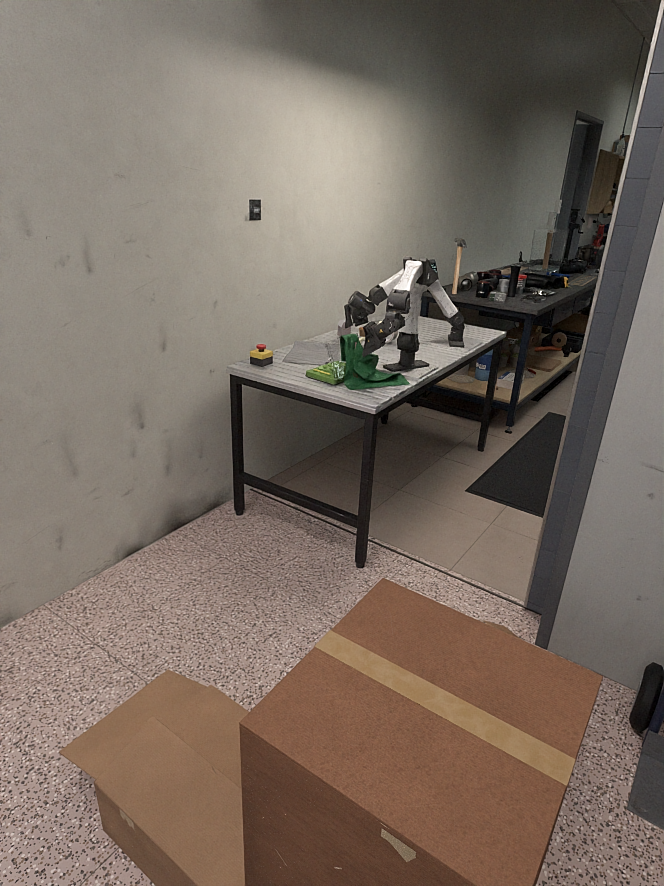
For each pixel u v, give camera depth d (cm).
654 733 159.9
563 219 663.5
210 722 144.8
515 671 95.8
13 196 163.0
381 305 345.4
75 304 187.0
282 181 248.7
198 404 244.3
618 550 173.5
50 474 196.4
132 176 191.0
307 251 275.2
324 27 243.9
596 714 175.7
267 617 207.4
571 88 510.7
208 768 129.2
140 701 155.9
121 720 149.9
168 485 242.9
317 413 320.8
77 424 199.6
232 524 260.4
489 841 71.0
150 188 197.6
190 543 245.9
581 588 184.4
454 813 73.9
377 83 283.7
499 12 365.1
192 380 237.7
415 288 229.9
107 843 136.3
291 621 206.1
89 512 213.9
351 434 356.0
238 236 236.6
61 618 202.6
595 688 93.3
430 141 339.6
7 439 180.9
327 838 81.2
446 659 97.5
